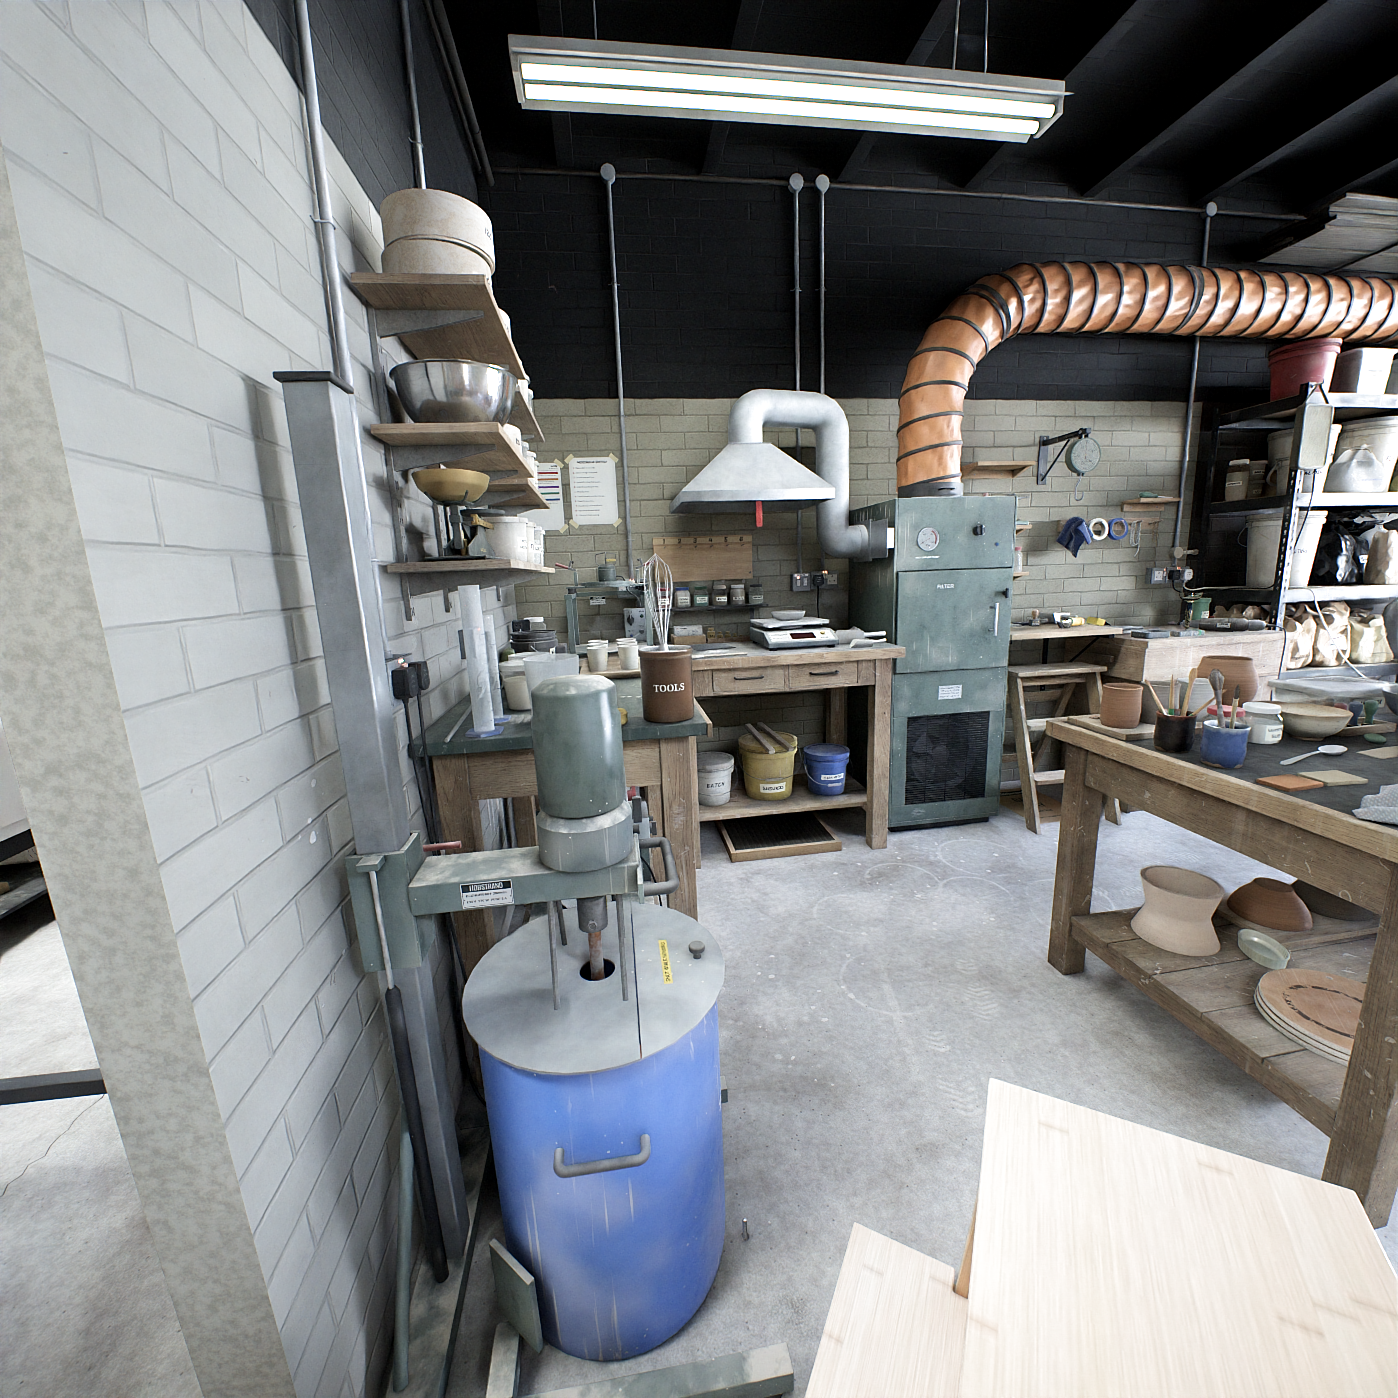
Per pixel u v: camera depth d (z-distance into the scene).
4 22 0.446
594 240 2.574
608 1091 0.830
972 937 1.984
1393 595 2.941
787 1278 1.039
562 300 2.601
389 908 0.890
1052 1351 0.420
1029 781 2.735
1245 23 2.050
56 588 0.505
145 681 0.561
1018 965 1.835
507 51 2.096
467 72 2.177
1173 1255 0.475
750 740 2.754
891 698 2.640
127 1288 1.047
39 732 0.524
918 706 2.665
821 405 2.518
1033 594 3.189
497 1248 0.924
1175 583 3.303
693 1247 0.952
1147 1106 1.335
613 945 1.068
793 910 2.191
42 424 0.481
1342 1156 1.069
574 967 1.011
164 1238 0.634
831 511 2.628
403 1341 0.876
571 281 2.592
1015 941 1.952
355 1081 0.917
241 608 0.718
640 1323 0.914
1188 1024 1.385
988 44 2.138
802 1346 0.943
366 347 1.166
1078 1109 0.611
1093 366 3.001
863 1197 1.171
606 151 2.516
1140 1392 0.395
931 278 2.807
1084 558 3.193
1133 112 2.488
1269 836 1.179
